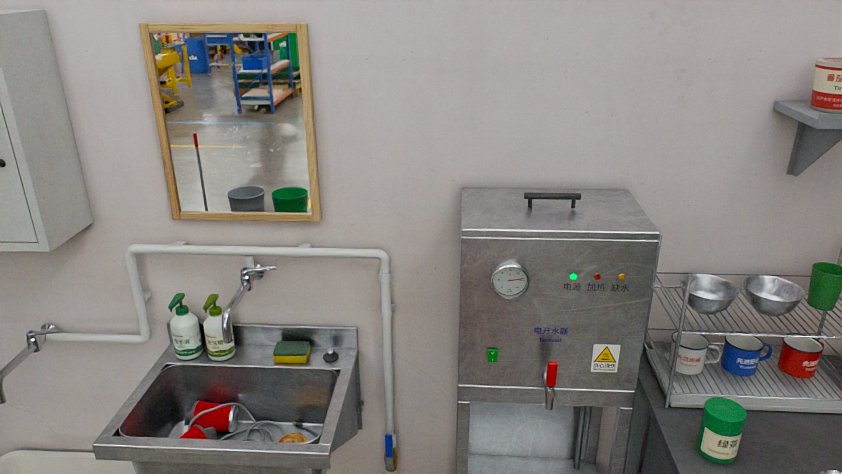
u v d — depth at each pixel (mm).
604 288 1398
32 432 2061
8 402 2017
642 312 1415
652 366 1677
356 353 1814
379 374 1880
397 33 1491
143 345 1895
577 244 1361
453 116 1560
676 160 1566
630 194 1557
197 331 1781
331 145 1610
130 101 1600
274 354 1759
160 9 1506
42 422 2041
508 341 1469
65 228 1616
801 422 1485
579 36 1466
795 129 1517
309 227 1705
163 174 1673
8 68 1404
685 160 1565
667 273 1645
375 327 1816
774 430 1460
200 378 1783
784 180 1568
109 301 1842
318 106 1573
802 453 1392
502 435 1913
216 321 1744
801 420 1491
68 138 1621
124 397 1979
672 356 1601
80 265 1800
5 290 1850
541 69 1501
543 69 1501
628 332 1438
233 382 1780
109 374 1947
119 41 1542
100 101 1605
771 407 1516
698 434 1407
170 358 1798
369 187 1648
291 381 1766
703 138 1540
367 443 1987
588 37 1466
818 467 1354
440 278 1740
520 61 1497
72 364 1941
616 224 1380
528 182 1614
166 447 1468
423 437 1962
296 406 1792
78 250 1781
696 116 1521
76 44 1553
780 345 1706
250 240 1733
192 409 1745
